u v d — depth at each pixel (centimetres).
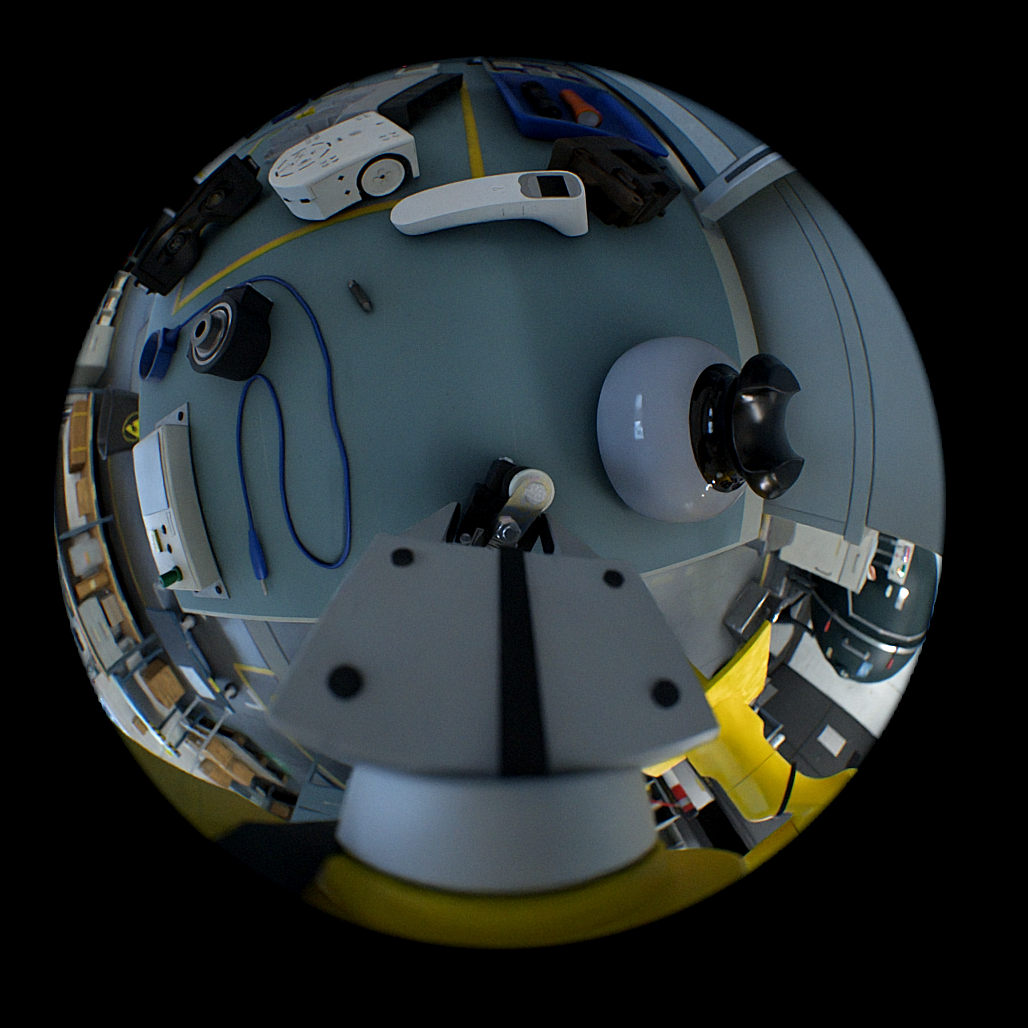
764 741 16.8
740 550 122.3
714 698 26.0
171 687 81.1
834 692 93.7
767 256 12.8
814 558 94.0
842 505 13.6
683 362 10.4
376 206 10.8
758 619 109.5
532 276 13.9
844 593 74.6
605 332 15.3
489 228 12.6
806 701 119.9
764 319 18.4
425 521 11.1
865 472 10.1
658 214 12.7
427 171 10.3
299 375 13.4
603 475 17.5
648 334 15.6
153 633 81.7
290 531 15.1
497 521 11.5
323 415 14.3
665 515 14.1
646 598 5.9
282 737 115.3
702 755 22.6
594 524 18.1
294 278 11.4
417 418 15.2
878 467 8.2
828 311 8.9
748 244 14.3
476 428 15.8
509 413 15.9
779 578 140.8
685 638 130.4
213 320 7.5
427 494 16.3
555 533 11.8
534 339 15.0
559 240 13.3
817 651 143.2
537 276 14.0
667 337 11.7
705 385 10.0
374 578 5.3
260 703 105.7
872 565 55.1
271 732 113.4
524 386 15.6
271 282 11.0
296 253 10.8
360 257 12.0
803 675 153.5
